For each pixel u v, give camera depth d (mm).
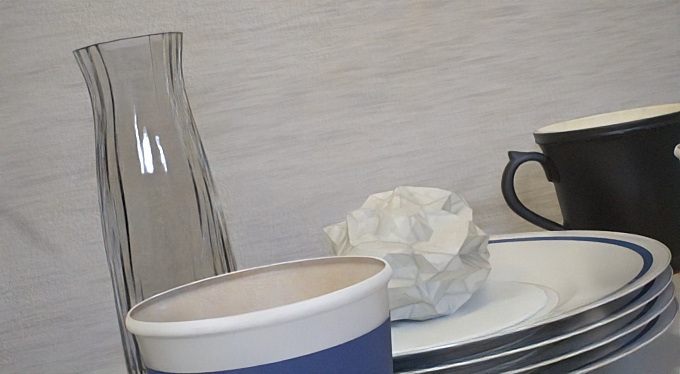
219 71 812
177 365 310
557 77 881
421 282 517
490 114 868
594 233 615
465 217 554
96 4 787
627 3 892
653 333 482
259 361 301
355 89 839
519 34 870
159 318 356
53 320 792
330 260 372
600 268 553
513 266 616
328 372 307
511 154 699
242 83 817
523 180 878
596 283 525
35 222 785
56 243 790
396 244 521
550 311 518
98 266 798
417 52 850
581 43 884
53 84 783
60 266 791
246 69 817
